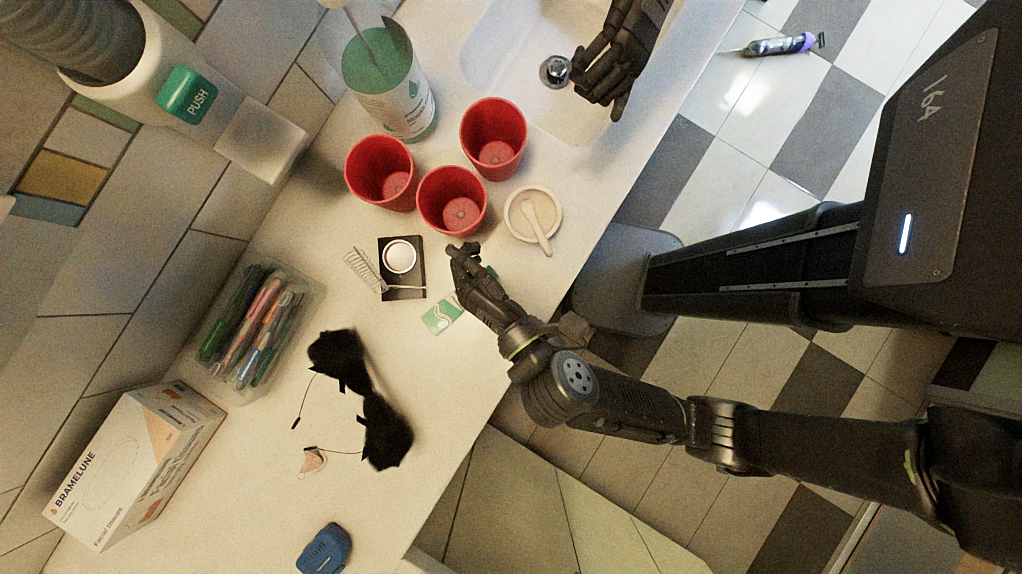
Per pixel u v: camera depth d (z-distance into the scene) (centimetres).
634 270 113.6
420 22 53.3
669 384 137.4
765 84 139.6
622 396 33.9
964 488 18.4
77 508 44.7
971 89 21.5
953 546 112.8
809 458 28.1
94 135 30.3
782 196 138.6
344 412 52.2
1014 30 20.1
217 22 33.7
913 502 21.4
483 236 52.6
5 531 43.3
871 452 24.1
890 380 137.0
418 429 52.1
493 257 52.6
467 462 93.0
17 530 44.7
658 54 53.0
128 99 24.5
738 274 65.0
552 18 66.7
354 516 51.9
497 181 51.9
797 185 138.7
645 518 136.5
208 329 52.6
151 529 52.1
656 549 111.2
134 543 52.0
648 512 136.5
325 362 42.0
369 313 52.5
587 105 66.4
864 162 138.7
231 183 44.6
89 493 44.7
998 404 116.2
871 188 28.2
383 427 45.2
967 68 22.0
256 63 39.1
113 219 35.1
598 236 52.6
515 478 100.1
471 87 53.1
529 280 52.5
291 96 45.4
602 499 123.6
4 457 38.4
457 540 64.5
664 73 53.0
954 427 20.2
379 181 51.1
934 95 23.9
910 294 22.7
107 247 36.0
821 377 137.2
